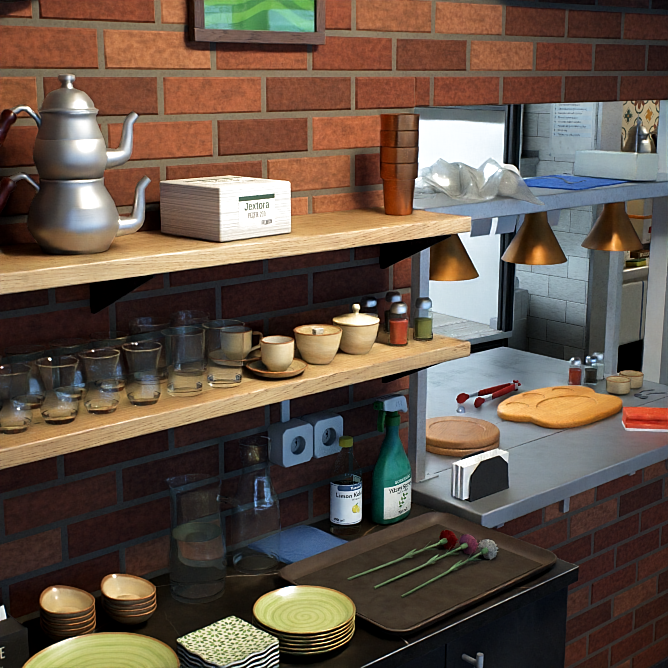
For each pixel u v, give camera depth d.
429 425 2.840
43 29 1.793
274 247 1.877
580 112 4.889
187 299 2.066
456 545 2.257
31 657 1.835
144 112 1.938
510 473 2.619
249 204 1.876
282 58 2.119
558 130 4.988
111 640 1.749
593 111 4.840
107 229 1.722
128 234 1.939
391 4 2.280
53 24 1.806
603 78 2.791
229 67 2.043
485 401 3.153
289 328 2.241
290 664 1.814
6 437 1.659
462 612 1.989
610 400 3.133
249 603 2.020
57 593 1.916
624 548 3.225
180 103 1.985
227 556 2.215
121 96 1.905
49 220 1.692
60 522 1.967
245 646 1.744
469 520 2.403
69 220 1.689
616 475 2.696
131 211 1.958
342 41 2.210
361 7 2.229
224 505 2.206
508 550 2.237
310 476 2.348
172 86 1.969
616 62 2.815
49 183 1.703
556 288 5.127
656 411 2.947
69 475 1.963
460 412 3.075
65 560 1.987
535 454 2.749
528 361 3.633
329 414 2.317
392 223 2.091
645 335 3.392
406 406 2.376
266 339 2.014
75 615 1.830
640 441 2.850
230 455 2.195
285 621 1.866
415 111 4.324
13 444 1.628
